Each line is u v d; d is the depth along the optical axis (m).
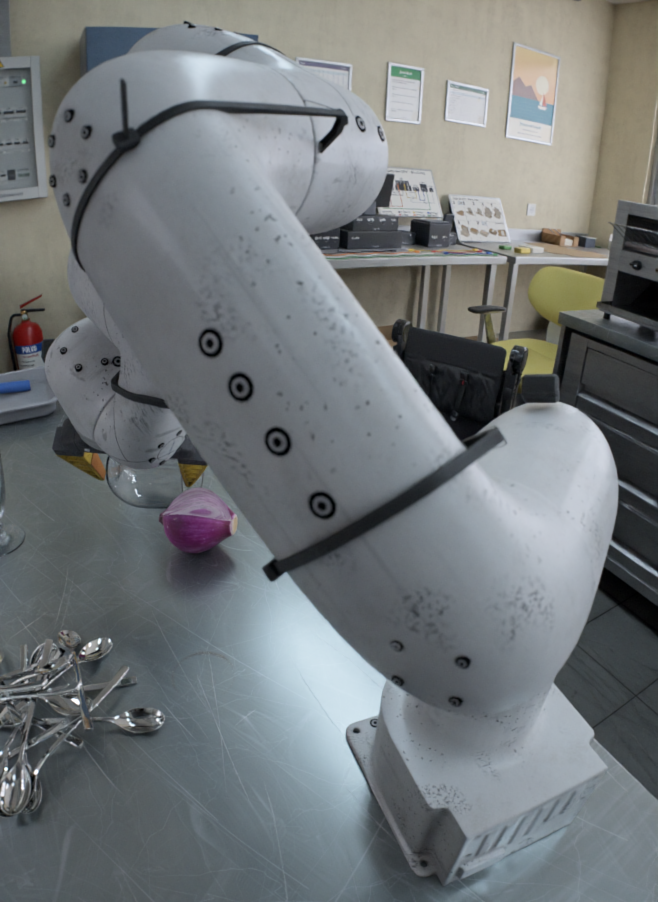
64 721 0.375
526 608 0.152
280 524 0.166
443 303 3.545
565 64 3.241
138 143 0.146
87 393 0.377
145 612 0.510
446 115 3.026
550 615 0.156
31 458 0.756
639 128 3.378
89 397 0.377
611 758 0.380
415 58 2.783
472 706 0.167
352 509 0.151
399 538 0.149
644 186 3.488
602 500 0.208
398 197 3.003
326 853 0.320
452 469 0.146
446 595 0.150
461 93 3.007
